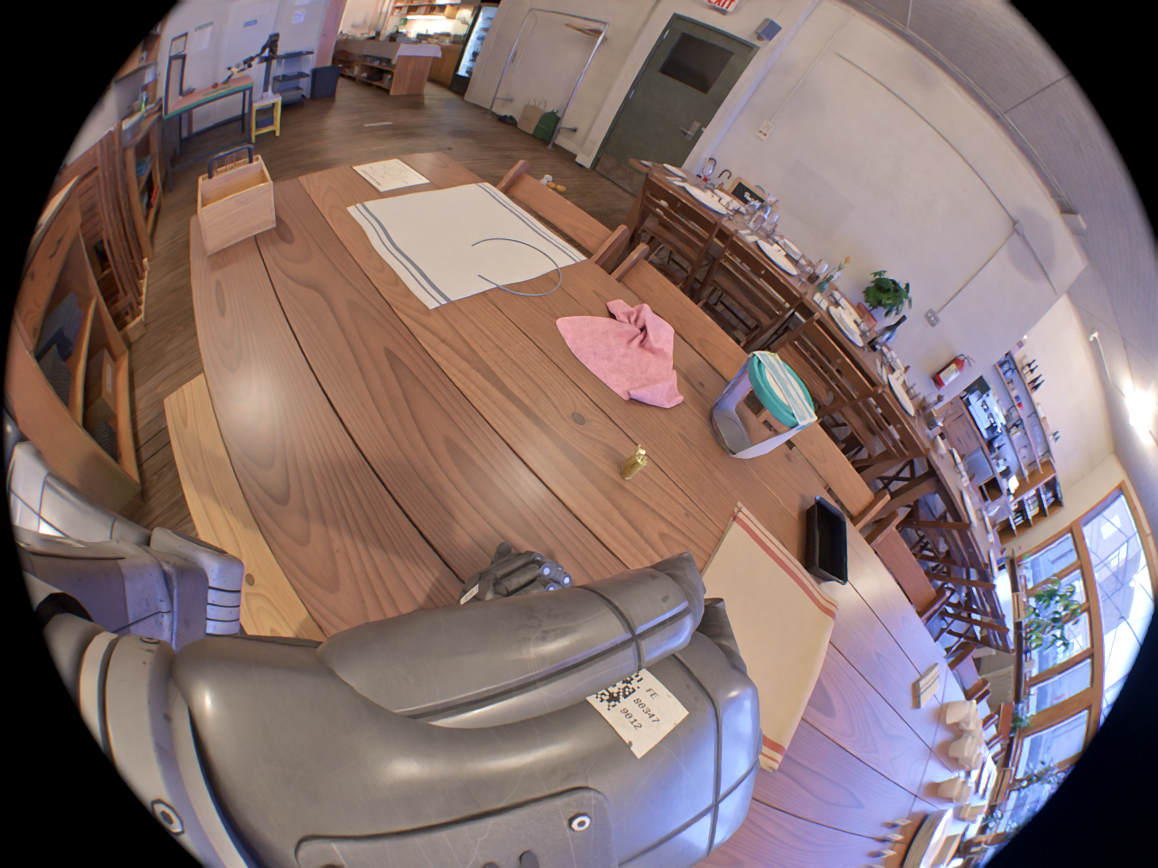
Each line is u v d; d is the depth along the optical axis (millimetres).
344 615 278
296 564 279
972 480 1852
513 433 482
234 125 1766
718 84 2251
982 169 1226
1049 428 2037
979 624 1333
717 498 568
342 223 561
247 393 333
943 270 2016
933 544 1573
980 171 1254
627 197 3394
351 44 3030
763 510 598
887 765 356
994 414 2510
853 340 1473
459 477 417
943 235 1861
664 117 2749
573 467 492
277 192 532
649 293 893
